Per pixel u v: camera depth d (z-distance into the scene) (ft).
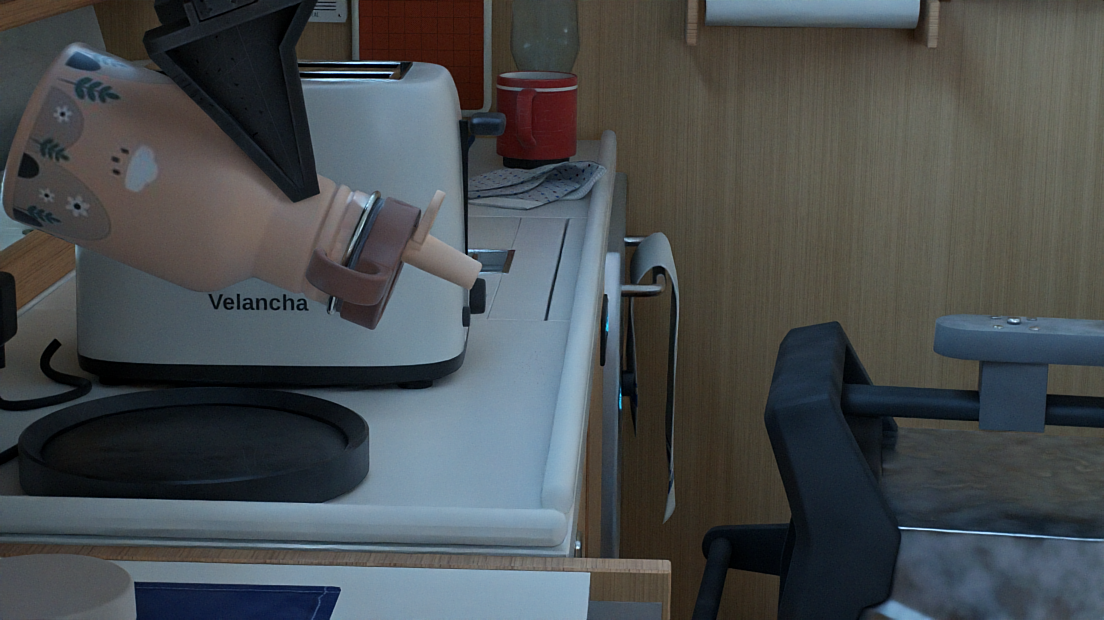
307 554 3.204
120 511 3.245
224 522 3.237
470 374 4.280
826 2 7.222
